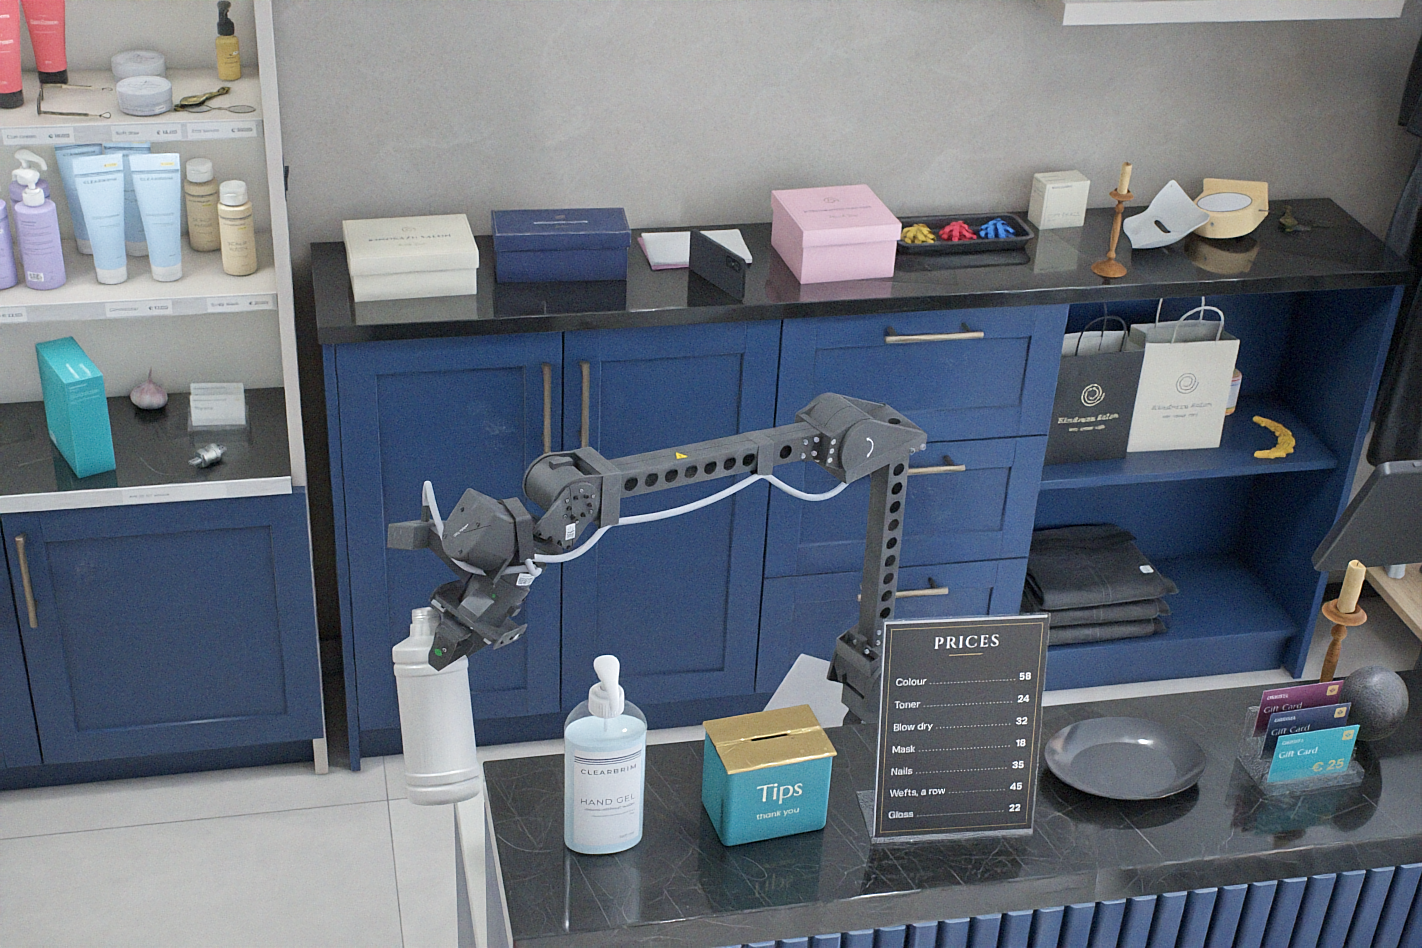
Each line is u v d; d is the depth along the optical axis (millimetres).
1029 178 3398
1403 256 3448
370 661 3271
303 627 3192
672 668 3422
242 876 3170
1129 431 3464
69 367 2954
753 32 3148
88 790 3335
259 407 3216
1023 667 1665
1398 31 3393
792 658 3467
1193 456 3506
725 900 1637
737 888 1650
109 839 3232
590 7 3070
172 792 3340
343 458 3051
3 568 3018
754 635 3412
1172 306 3579
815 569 3362
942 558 3407
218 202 3024
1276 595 3787
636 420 3133
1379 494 1956
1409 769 1829
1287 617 3740
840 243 3089
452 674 2041
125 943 3030
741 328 3074
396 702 3328
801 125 3254
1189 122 3404
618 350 3049
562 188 3225
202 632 3165
